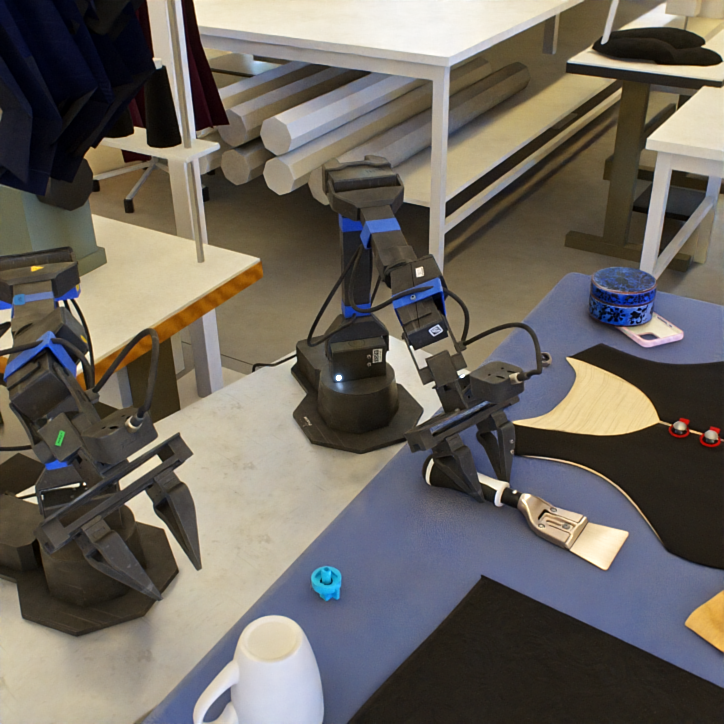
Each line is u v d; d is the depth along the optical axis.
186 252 2.025
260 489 1.407
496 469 1.119
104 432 0.743
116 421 0.759
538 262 3.753
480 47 3.160
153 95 1.806
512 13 3.546
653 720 0.842
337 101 3.495
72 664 1.129
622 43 3.391
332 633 0.947
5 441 2.763
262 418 1.567
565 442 1.211
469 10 3.606
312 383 1.629
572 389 1.320
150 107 1.820
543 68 4.909
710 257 3.770
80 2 0.979
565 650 0.911
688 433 1.216
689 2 3.480
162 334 1.780
